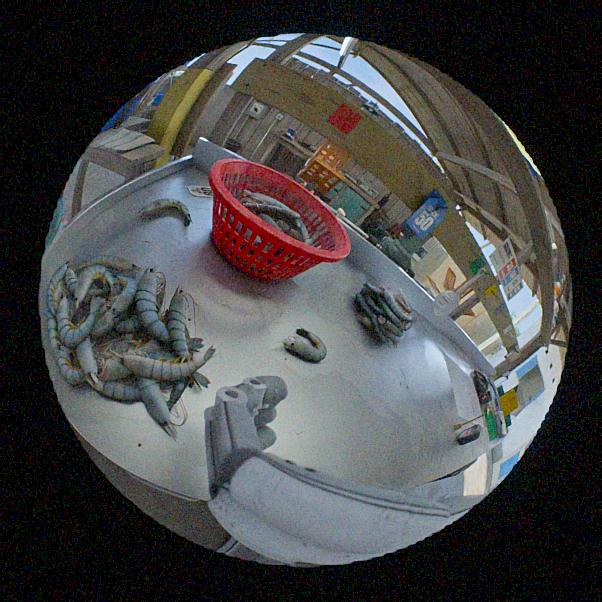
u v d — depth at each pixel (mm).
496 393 1194
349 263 660
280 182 443
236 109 380
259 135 2492
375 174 480
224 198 239
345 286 548
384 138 409
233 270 345
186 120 456
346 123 392
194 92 357
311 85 325
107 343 139
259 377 108
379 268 692
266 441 127
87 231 191
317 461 225
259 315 323
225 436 57
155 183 343
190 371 180
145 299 184
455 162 1987
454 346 952
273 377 112
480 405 770
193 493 126
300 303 399
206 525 463
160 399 153
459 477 1566
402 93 1939
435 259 3801
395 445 313
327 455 238
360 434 290
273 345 305
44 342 78
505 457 2125
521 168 266
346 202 2635
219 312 281
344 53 1064
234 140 2433
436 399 503
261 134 2482
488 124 250
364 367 397
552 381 1895
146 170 306
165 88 1554
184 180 411
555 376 1797
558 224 542
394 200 3088
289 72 297
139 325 179
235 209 239
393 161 448
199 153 449
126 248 232
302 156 2256
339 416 292
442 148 2337
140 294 183
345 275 588
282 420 239
